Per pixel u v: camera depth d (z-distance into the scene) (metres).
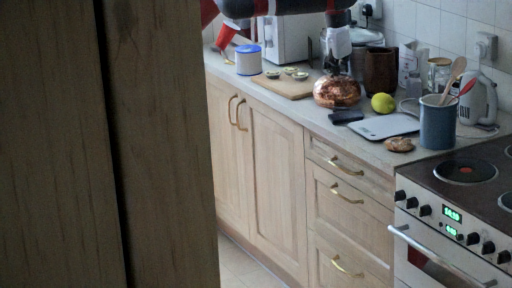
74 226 0.169
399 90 3.589
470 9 3.394
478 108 3.197
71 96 0.161
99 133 0.166
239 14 3.202
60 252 0.169
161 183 0.177
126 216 0.177
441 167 2.907
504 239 2.547
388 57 3.436
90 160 0.166
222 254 4.331
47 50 0.156
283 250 3.856
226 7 3.189
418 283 2.955
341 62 3.593
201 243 0.186
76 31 0.158
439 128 3.006
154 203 0.177
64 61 0.158
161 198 0.178
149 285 0.183
